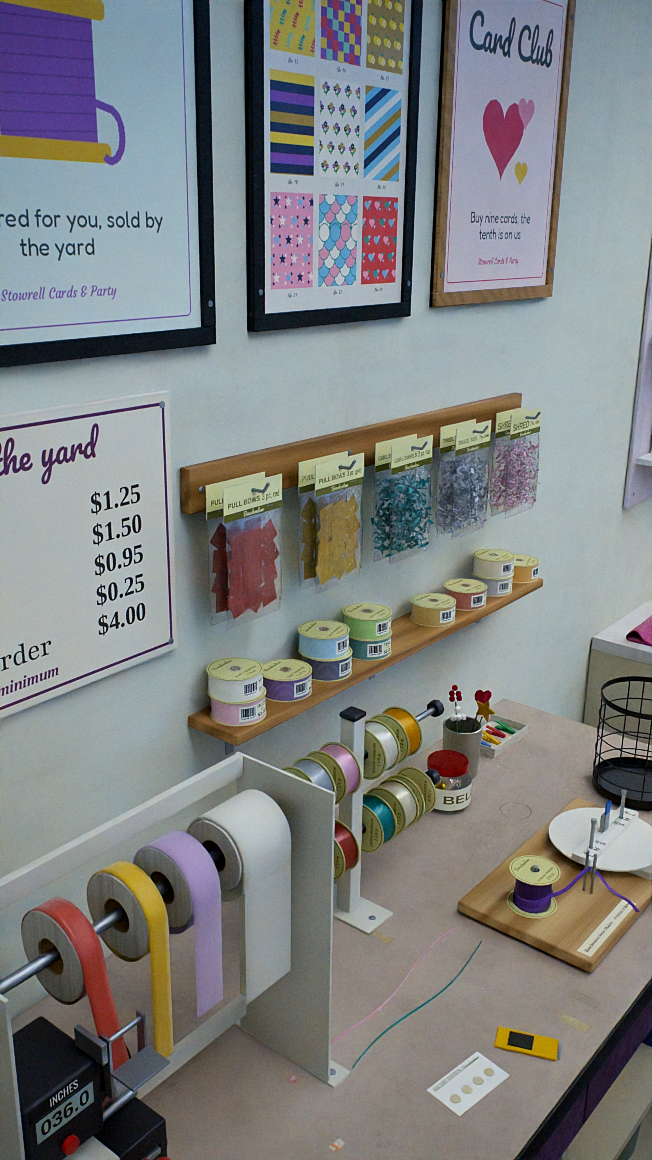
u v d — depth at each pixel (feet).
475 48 5.336
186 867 3.289
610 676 8.284
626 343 7.628
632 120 6.937
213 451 4.520
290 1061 4.105
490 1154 3.710
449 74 5.182
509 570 6.318
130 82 3.744
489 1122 3.842
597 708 8.429
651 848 5.300
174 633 4.517
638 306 7.653
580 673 8.301
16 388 3.681
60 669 4.062
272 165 4.387
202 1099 3.921
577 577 7.848
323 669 5.106
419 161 5.219
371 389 5.317
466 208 5.584
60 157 3.587
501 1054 4.157
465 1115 3.870
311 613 5.329
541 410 6.289
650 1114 7.130
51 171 3.572
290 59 4.337
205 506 4.461
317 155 4.589
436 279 5.486
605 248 7.032
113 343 3.915
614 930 4.780
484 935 4.850
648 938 4.848
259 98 4.224
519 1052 4.162
